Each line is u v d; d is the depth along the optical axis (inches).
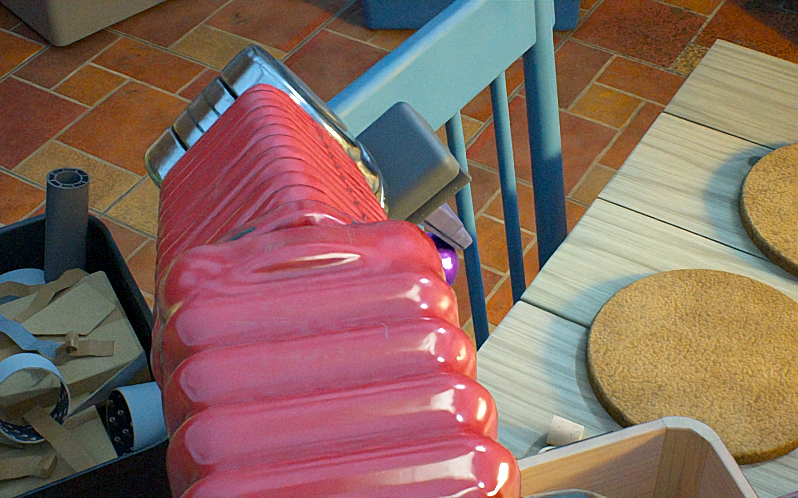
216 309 12.44
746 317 40.12
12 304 57.38
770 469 36.42
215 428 11.09
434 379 11.43
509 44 44.19
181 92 100.83
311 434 11.13
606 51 104.43
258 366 11.79
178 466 11.18
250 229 13.75
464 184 29.21
